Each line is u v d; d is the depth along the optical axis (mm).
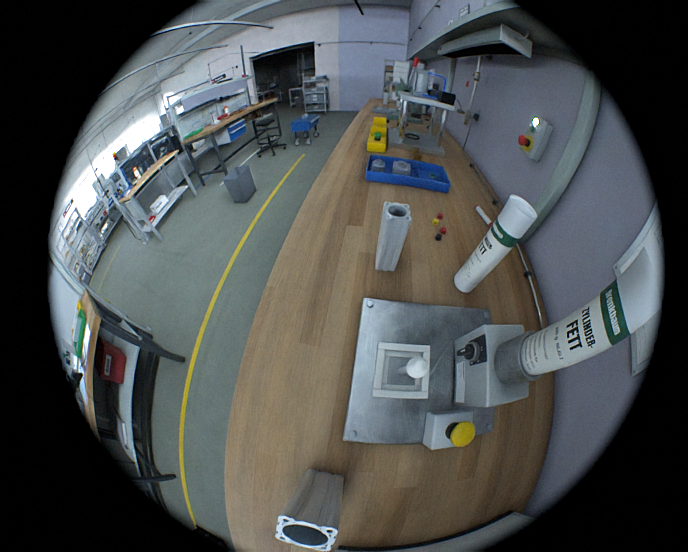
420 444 222
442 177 641
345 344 327
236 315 1222
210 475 475
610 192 105
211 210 1920
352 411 246
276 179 2218
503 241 243
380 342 296
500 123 514
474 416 226
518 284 396
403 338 314
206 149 3050
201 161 3065
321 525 59
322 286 391
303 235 469
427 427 215
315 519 67
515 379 152
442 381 269
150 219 1617
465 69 637
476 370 214
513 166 501
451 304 370
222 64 2683
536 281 401
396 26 2049
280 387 278
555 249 333
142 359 860
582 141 136
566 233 287
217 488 412
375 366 279
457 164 757
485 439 206
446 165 734
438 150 768
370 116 1215
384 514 130
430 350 301
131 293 1210
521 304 364
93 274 1250
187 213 1934
